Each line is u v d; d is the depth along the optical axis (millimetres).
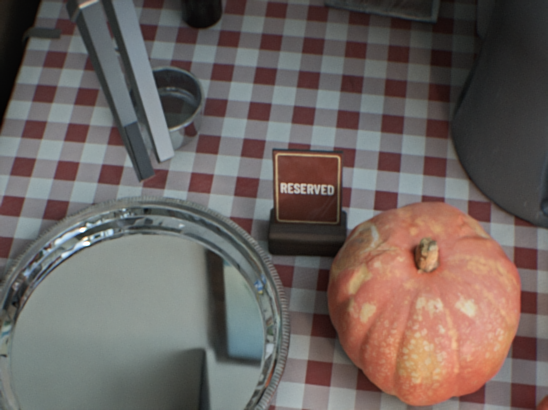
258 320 1384
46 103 1568
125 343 1374
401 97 1553
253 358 1359
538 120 1388
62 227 1437
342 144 1515
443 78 1568
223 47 1608
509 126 1414
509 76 1394
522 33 1355
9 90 1711
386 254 1292
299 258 1428
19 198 1489
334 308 1311
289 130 1530
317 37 1613
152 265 1428
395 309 1268
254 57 1597
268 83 1572
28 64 1606
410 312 1262
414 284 1275
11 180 1504
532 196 1427
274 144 1519
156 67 1548
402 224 1313
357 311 1283
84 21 911
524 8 1345
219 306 1395
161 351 1367
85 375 1354
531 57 1359
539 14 1333
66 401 1338
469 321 1257
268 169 1498
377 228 1319
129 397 1338
